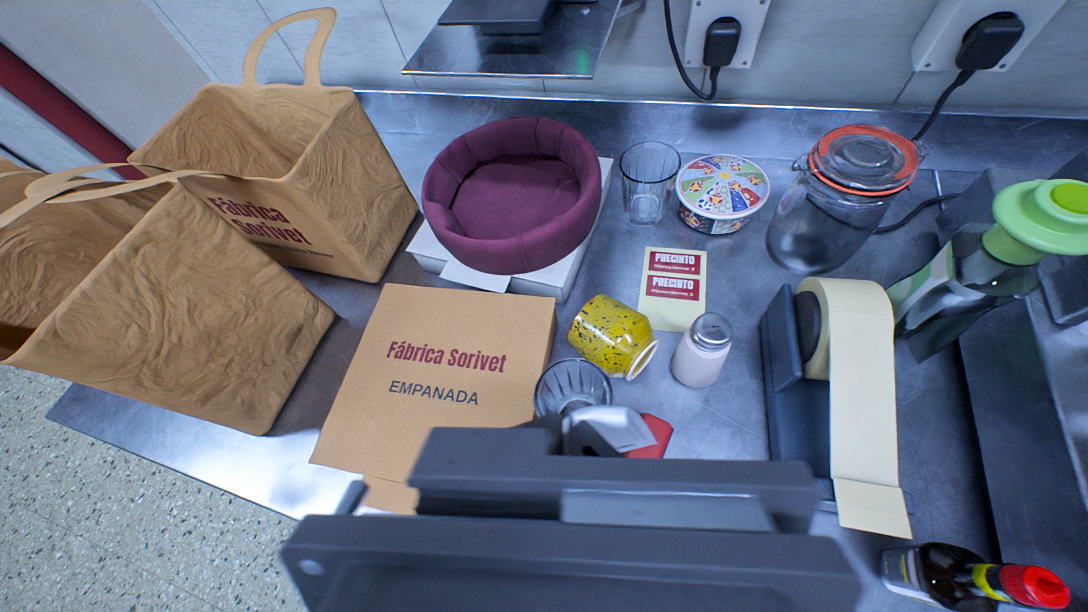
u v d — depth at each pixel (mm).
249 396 502
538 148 608
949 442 416
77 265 553
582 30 356
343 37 704
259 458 524
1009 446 367
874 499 322
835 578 65
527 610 67
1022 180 441
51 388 1805
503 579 72
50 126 1314
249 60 575
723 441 449
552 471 88
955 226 489
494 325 506
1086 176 382
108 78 1384
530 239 480
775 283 534
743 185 541
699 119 620
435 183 573
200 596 1285
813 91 562
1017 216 291
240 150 655
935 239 530
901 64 507
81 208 545
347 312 621
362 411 475
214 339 449
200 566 1330
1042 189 284
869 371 348
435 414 460
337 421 474
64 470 1587
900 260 523
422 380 483
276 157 705
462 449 96
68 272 546
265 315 503
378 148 580
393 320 533
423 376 486
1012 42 403
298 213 514
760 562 68
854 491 327
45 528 1479
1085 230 274
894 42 490
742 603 66
